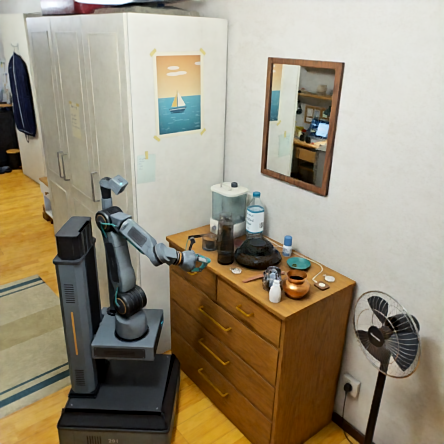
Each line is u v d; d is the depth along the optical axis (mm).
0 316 3038
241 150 2420
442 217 1595
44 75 2946
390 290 1842
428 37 1498
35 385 2454
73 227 1841
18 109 5348
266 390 1914
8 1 5304
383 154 1730
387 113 1679
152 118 2170
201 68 2254
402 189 1698
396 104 1642
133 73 2033
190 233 2375
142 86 2082
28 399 2359
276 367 1820
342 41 1767
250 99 2272
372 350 1692
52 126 3048
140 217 2314
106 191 1946
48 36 2721
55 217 3492
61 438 2014
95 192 2659
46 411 2294
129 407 2012
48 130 3141
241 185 2487
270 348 1824
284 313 1707
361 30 1690
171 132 2264
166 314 2657
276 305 1756
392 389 1947
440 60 1483
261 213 2239
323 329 1917
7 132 6277
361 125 1781
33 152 5575
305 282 1794
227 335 2073
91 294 1966
